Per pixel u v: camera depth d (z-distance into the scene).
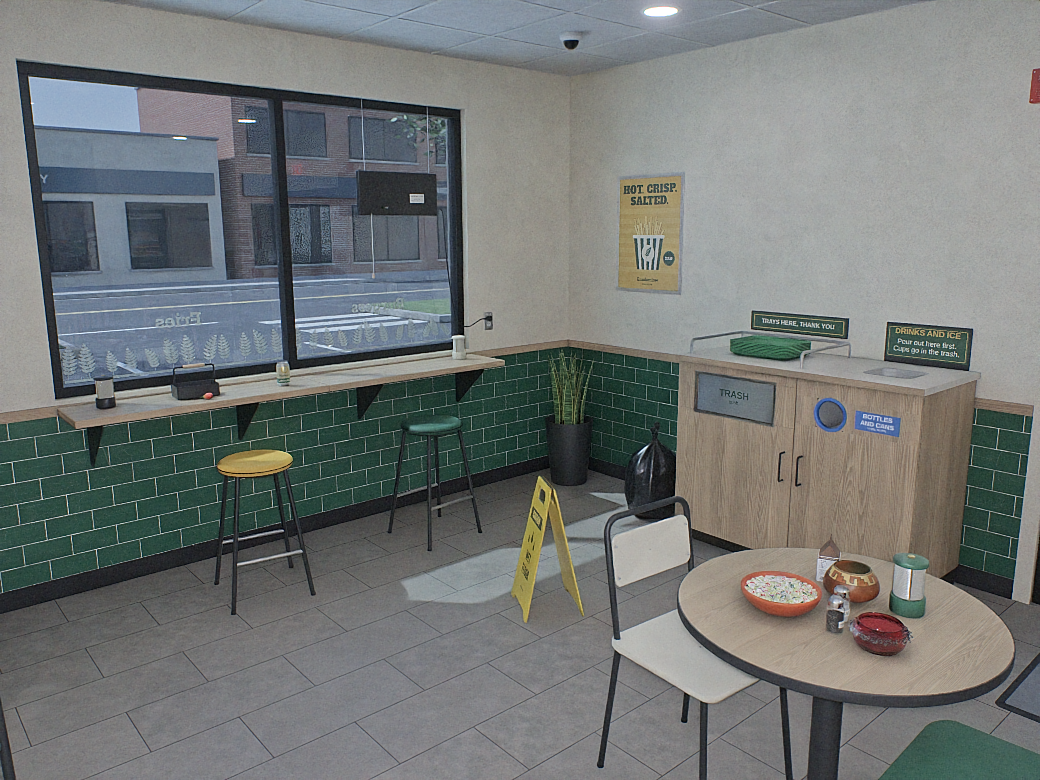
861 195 4.046
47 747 2.715
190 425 4.108
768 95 4.366
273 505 4.469
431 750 2.686
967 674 1.759
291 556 4.127
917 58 3.764
